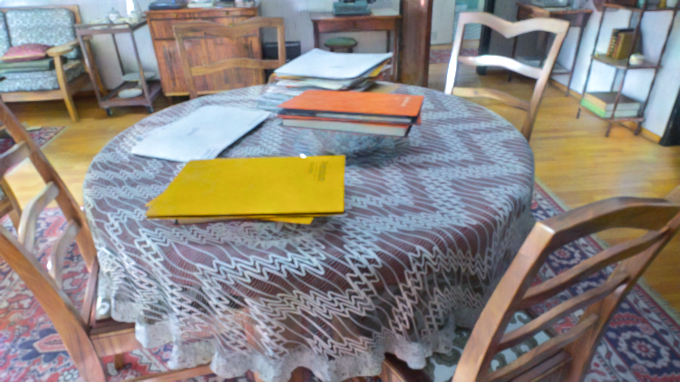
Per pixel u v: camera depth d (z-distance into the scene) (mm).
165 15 3731
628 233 2188
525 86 4354
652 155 2941
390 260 791
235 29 1788
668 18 2950
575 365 962
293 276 777
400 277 812
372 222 883
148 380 1168
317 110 1045
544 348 797
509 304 562
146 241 846
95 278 1232
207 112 1414
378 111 1015
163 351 1620
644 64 3028
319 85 1355
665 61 2999
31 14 3900
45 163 1174
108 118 3861
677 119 2954
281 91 1438
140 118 3839
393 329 889
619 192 2535
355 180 1041
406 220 885
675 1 2886
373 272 784
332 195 812
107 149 1224
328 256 788
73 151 3253
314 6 4252
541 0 3996
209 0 3887
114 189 1027
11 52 3587
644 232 2192
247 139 1273
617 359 1537
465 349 692
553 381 968
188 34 3822
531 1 4415
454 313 961
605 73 3605
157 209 786
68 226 1218
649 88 3073
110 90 4447
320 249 808
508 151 1154
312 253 793
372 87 1434
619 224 513
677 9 2803
